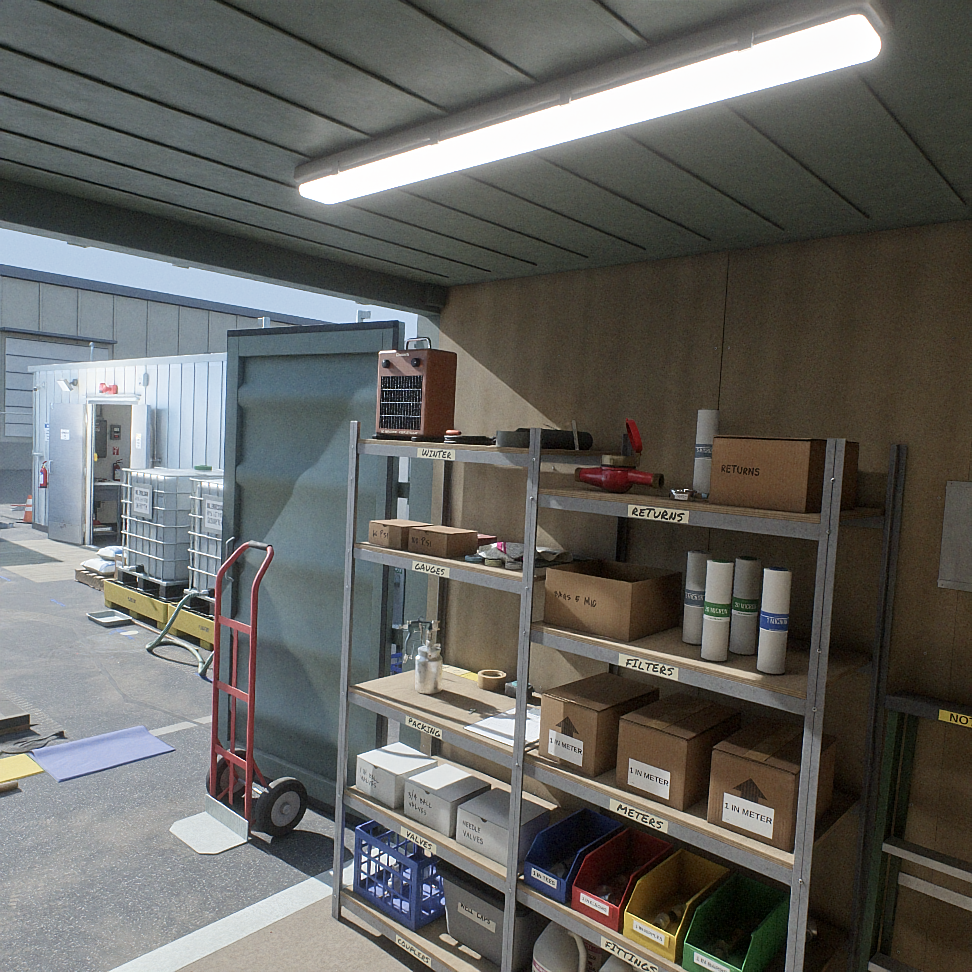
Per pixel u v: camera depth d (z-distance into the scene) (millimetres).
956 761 1958
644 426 2538
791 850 1802
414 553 2594
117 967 2564
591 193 1869
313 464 3709
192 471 7316
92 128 1611
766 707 2281
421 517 3267
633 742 2056
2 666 5568
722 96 1157
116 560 8059
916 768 2019
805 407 2193
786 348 2226
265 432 3902
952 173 1622
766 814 1818
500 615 2966
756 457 1832
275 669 3904
